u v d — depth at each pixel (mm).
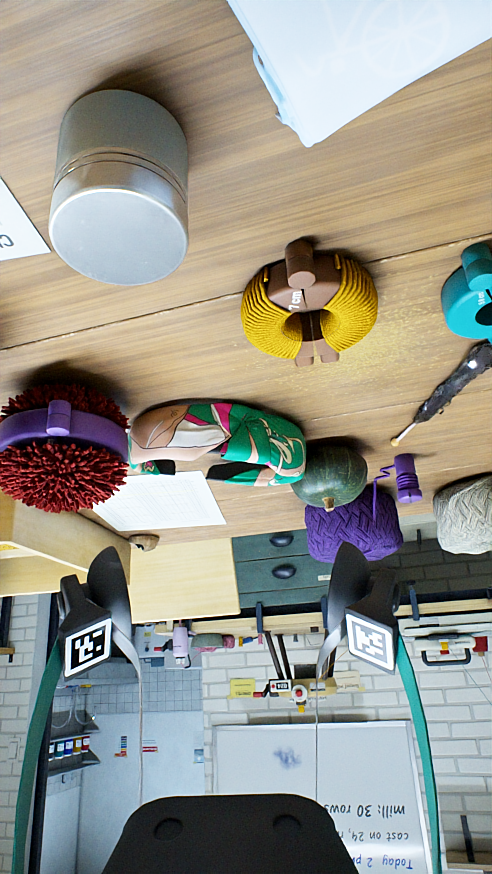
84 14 181
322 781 2468
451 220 270
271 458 438
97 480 379
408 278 308
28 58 192
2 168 232
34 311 320
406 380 416
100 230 200
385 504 633
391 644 198
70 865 5710
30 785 150
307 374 401
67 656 198
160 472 513
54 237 202
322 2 169
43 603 3275
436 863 124
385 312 336
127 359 371
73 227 198
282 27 175
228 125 219
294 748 2549
